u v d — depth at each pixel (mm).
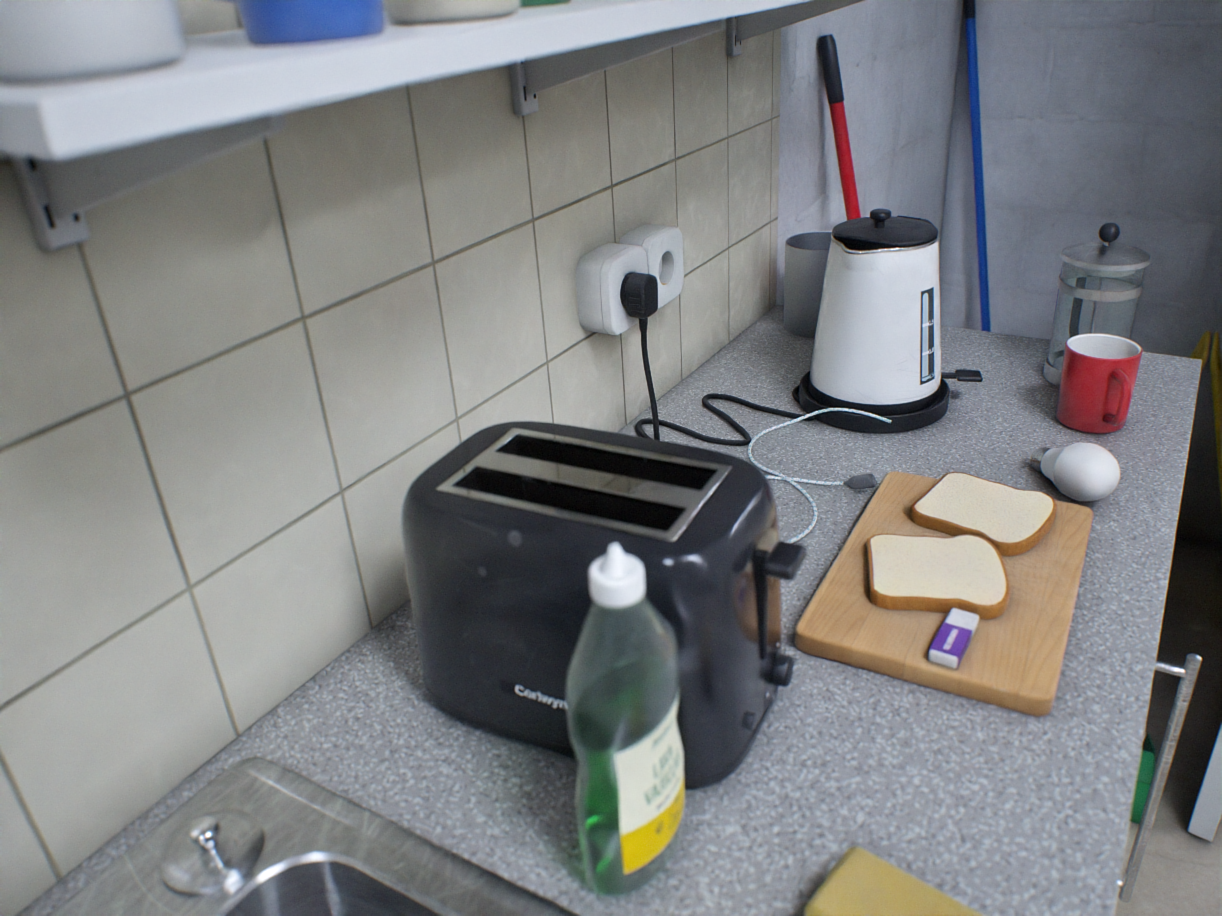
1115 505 963
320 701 777
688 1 650
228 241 652
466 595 672
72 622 608
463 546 654
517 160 904
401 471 851
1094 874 593
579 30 551
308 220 707
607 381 1132
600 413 1132
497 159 879
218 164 634
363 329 777
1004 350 1329
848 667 776
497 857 632
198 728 712
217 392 669
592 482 677
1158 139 2131
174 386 638
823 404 1175
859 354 1110
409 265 808
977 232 2338
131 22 356
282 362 713
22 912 614
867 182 1854
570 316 1036
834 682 761
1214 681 2019
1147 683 738
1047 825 628
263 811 675
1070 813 635
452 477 696
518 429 759
